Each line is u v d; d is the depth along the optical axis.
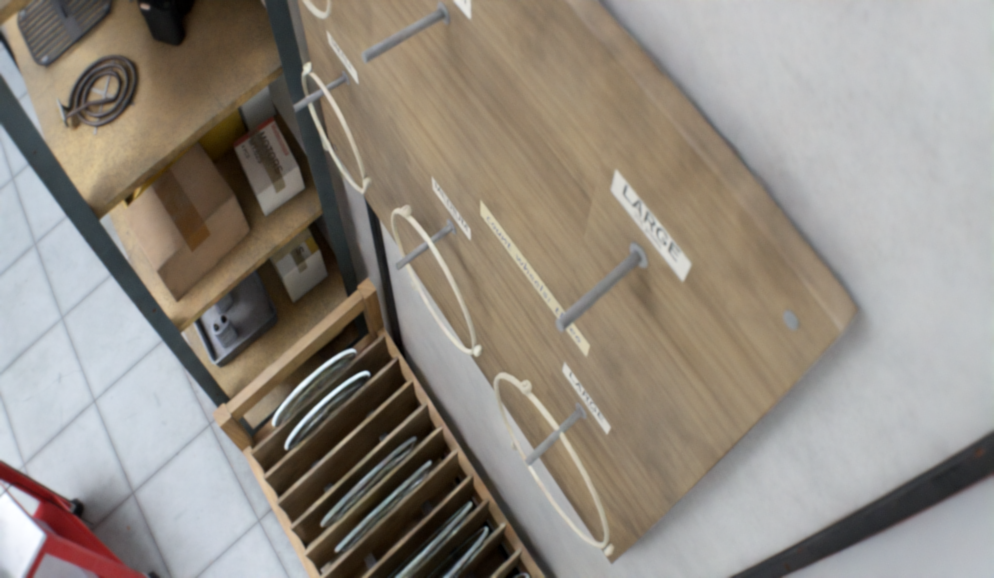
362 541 1.515
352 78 0.920
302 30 1.187
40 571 1.756
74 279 2.426
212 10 1.194
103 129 1.105
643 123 0.430
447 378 1.558
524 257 0.709
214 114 1.113
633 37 0.461
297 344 1.598
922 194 0.317
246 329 1.800
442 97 0.688
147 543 2.105
